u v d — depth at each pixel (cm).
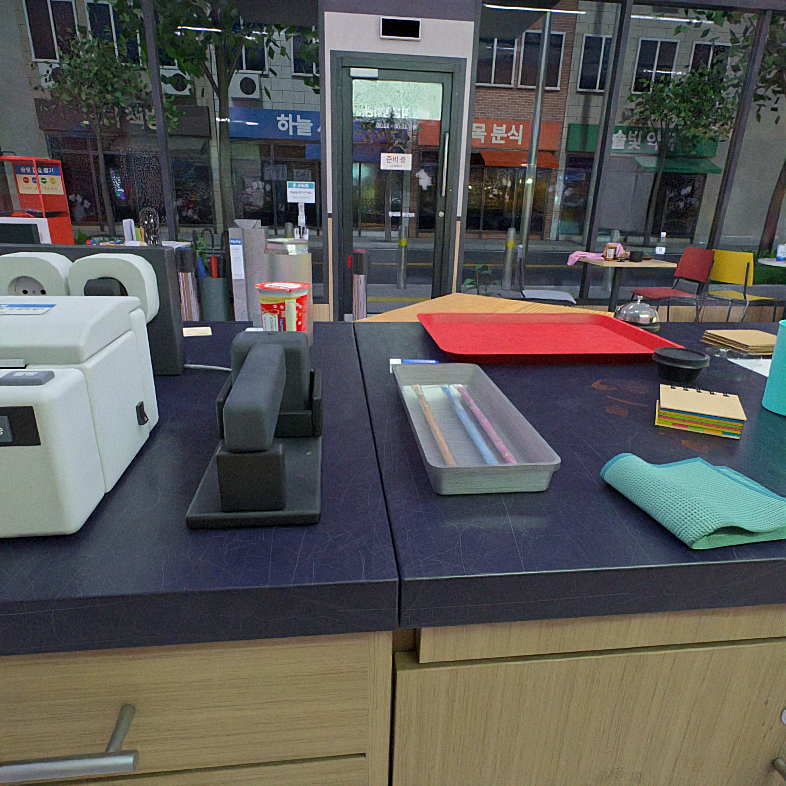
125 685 35.0
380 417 55.8
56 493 33.4
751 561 34.8
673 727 42.7
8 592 30.2
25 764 31.6
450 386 65.3
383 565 33.3
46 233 376.5
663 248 398.4
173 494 40.4
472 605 33.4
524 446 47.8
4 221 370.9
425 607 33.0
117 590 30.5
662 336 94.2
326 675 36.6
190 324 93.1
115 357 41.3
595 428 54.6
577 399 62.6
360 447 48.9
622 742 42.6
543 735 41.3
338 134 411.8
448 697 38.7
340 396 61.4
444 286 462.3
